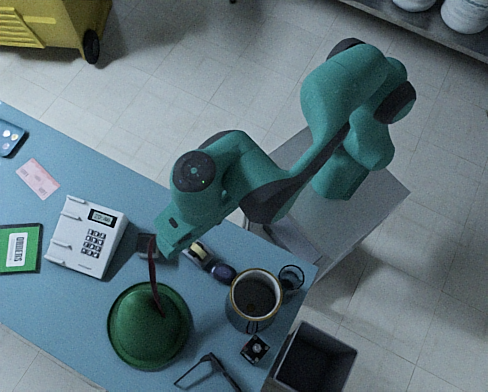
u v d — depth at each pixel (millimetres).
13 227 1354
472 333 2166
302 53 2812
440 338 2152
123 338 1197
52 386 2007
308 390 2036
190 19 2890
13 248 1329
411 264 2294
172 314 1236
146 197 1424
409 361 2106
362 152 1211
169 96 2648
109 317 1268
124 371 1219
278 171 732
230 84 2698
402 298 2223
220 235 1383
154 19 2880
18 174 1439
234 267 1345
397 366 2094
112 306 1279
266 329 1277
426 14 2423
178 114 2601
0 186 1421
